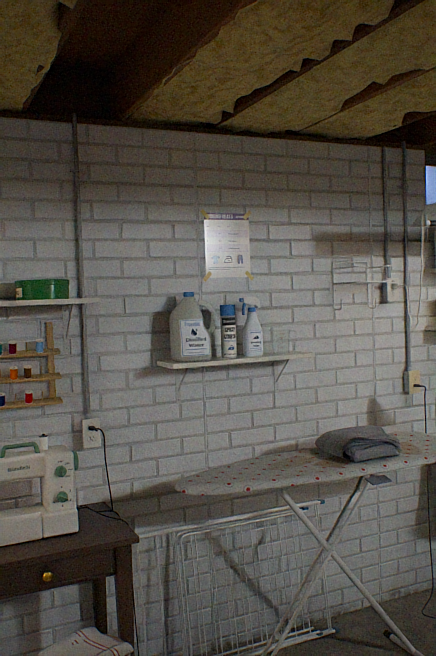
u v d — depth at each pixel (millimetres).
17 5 1606
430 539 3223
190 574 2823
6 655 2508
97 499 2642
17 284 2358
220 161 2832
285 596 3027
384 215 3192
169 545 2783
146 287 2705
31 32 1777
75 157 2546
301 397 3035
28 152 2493
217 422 2857
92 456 2628
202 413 2826
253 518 2933
